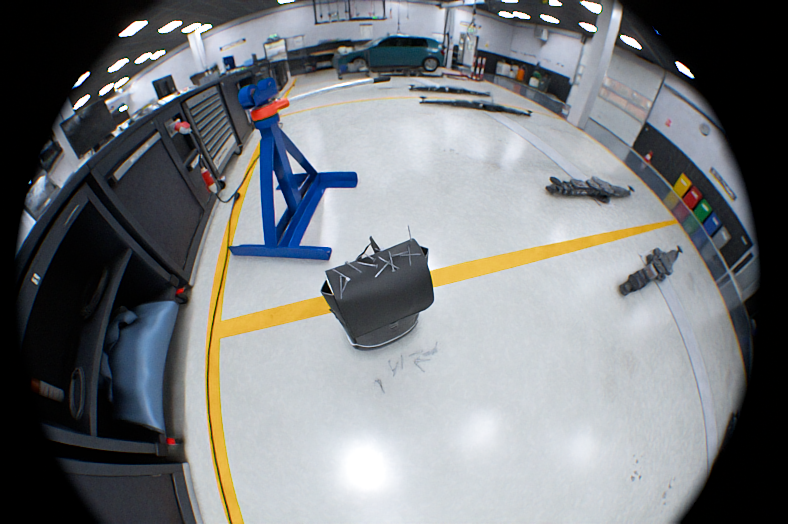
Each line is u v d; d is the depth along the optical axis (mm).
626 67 2292
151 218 756
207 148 1312
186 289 1101
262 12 3651
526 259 1183
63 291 348
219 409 774
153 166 721
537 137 2352
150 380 592
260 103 690
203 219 1288
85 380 287
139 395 524
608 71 3131
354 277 584
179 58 3583
